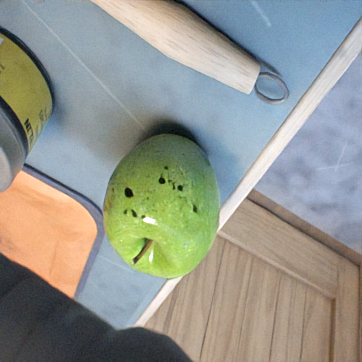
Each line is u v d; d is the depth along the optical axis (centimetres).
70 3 24.8
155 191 25.0
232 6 22.7
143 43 25.6
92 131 31.9
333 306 169.4
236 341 143.2
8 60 26.4
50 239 43.2
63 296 5.7
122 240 26.4
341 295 171.6
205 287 146.5
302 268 167.9
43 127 30.1
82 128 31.9
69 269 46.5
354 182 151.7
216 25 23.7
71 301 5.8
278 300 158.6
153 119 29.6
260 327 150.0
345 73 123.4
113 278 47.6
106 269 46.5
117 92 28.7
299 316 160.0
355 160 144.7
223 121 28.3
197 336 137.4
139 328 5.4
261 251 161.9
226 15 23.1
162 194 25.0
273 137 28.4
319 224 171.7
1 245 46.7
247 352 143.4
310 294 167.1
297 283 166.4
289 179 158.2
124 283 47.8
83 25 25.7
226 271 153.3
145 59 26.3
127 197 25.2
